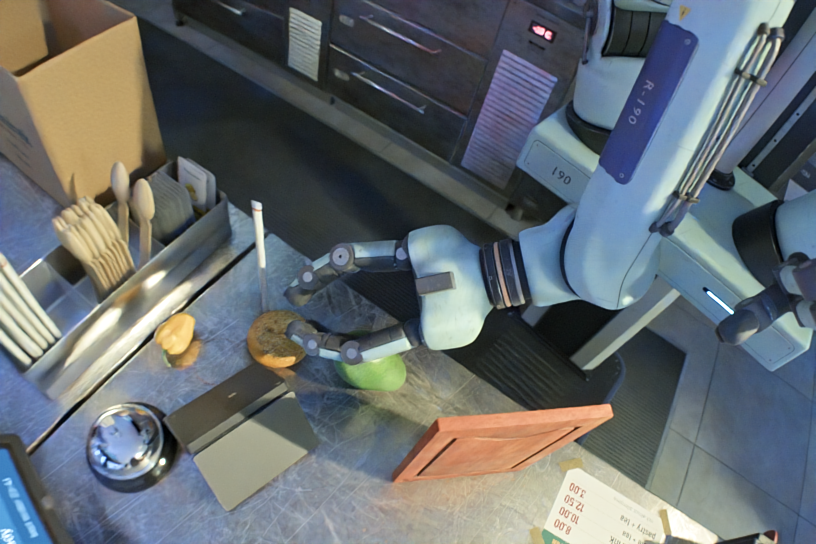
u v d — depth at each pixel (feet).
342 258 1.527
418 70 5.779
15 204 2.018
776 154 2.381
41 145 1.675
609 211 1.169
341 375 1.727
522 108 5.322
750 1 0.805
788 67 1.846
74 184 1.869
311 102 7.335
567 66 4.717
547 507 1.735
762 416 5.641
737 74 0.892
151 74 7.096
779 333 1.940
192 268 1.997
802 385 6.063
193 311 1.916
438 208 6.564
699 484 4.972
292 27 6.419
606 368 4.617
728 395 5.732
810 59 1.758
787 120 2.245
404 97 6.175
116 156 2.007
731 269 2.035
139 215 1.717
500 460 1.565
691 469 5.064
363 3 5.557
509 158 5.879
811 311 0.972
